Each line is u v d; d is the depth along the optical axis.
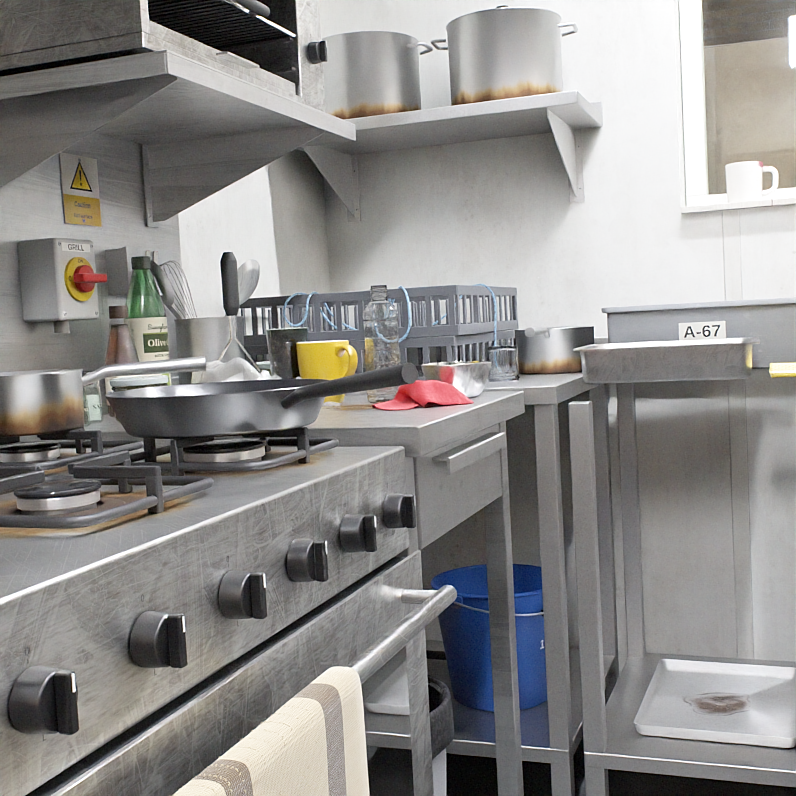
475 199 2.625
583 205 2.534
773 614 2.460
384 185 2.705
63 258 1.649
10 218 1.646
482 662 2.189
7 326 1.633
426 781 1.315
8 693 0.648
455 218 2.647
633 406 2.462
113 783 0.721
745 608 2.480
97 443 1.293
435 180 2.657
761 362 2.097
